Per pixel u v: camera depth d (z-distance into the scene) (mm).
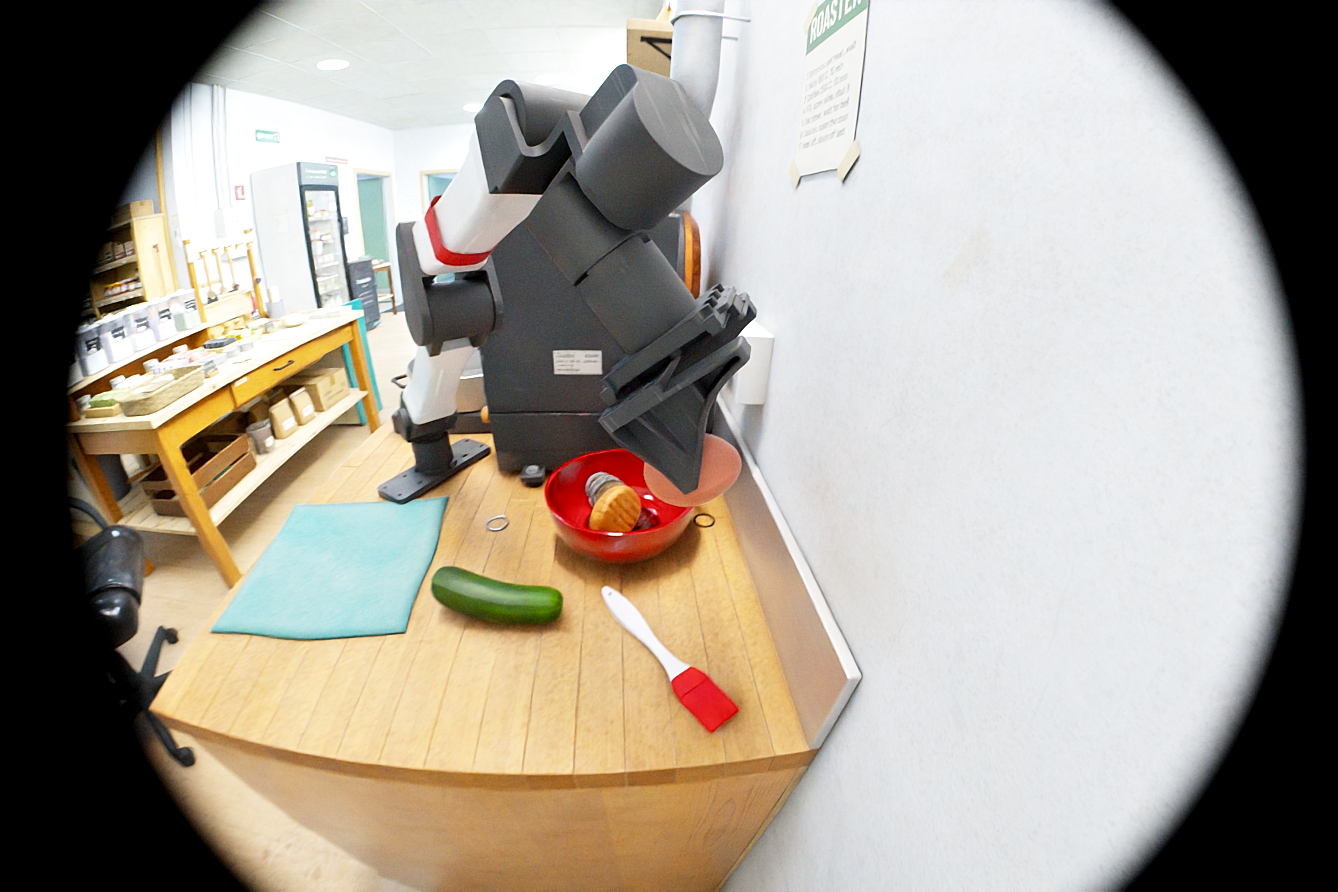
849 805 289
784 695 393
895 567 261
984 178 172
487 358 596
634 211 203
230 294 2752
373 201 5619
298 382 1983
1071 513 141
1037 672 149
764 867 470
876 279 277
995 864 143
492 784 317
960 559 204
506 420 646
